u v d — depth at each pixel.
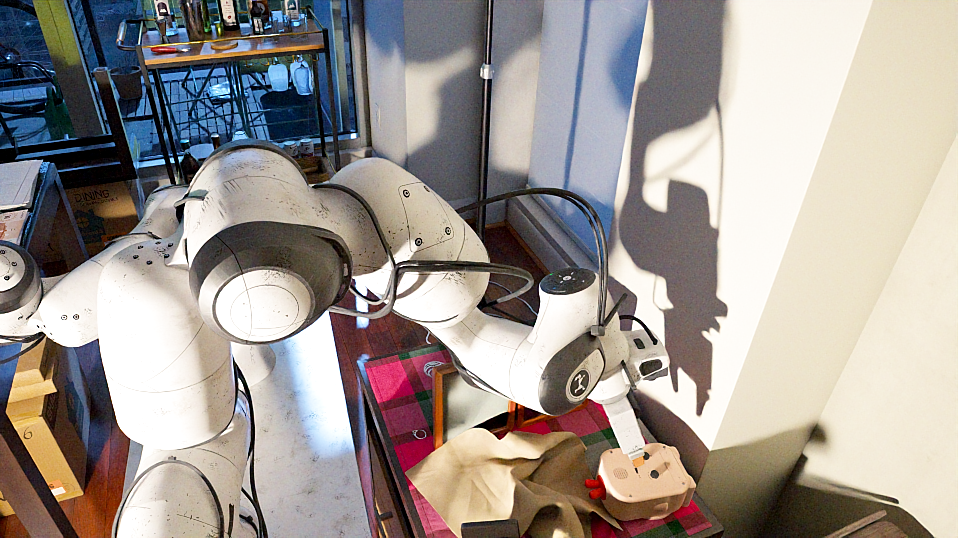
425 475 1.041
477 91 2.617
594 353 0.757
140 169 2.922
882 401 0.995
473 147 2.756
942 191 0.845
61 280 0.932
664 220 1.029
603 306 0.752
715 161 0.892
